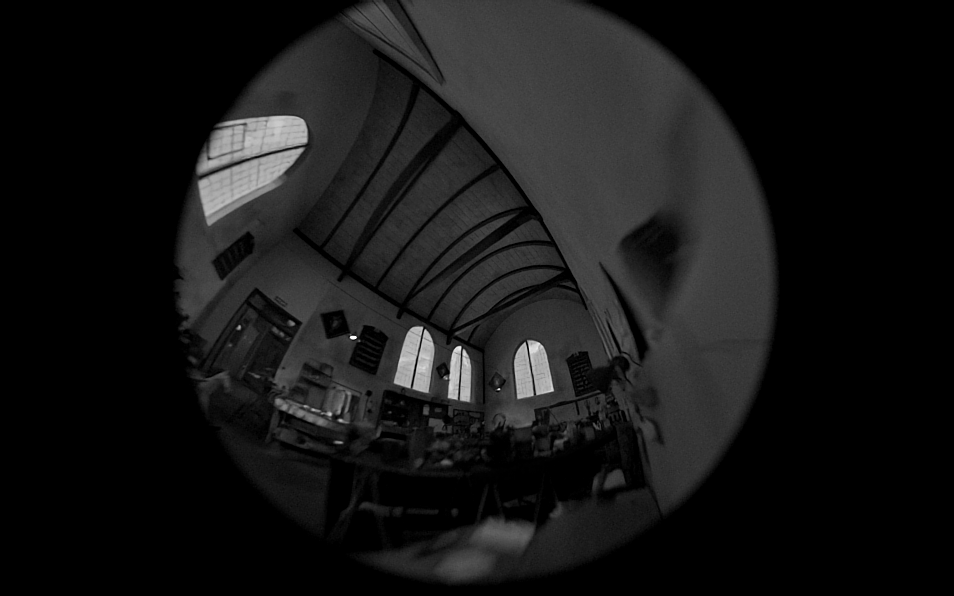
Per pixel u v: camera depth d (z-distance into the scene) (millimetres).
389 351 5114
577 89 160
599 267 999
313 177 3039
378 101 2490
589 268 1415
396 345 5446
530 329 7932
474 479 699
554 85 196
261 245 2363
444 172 4279
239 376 1810
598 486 261
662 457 189
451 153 3614
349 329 4312
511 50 163
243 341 2082
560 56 110
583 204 629
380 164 4135
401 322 6107
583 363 5259
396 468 630
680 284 114
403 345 5671
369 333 4837
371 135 3438
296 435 1036
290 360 2503
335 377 3307
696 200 52
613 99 118
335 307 4270
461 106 1344
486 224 5420
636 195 247
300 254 3783
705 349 78
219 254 991
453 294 7694
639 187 221
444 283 7329
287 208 2762
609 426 1279
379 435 3017
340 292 4618
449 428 5043
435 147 2711
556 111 282
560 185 763
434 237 6204
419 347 6346
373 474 548
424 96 2181
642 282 236
